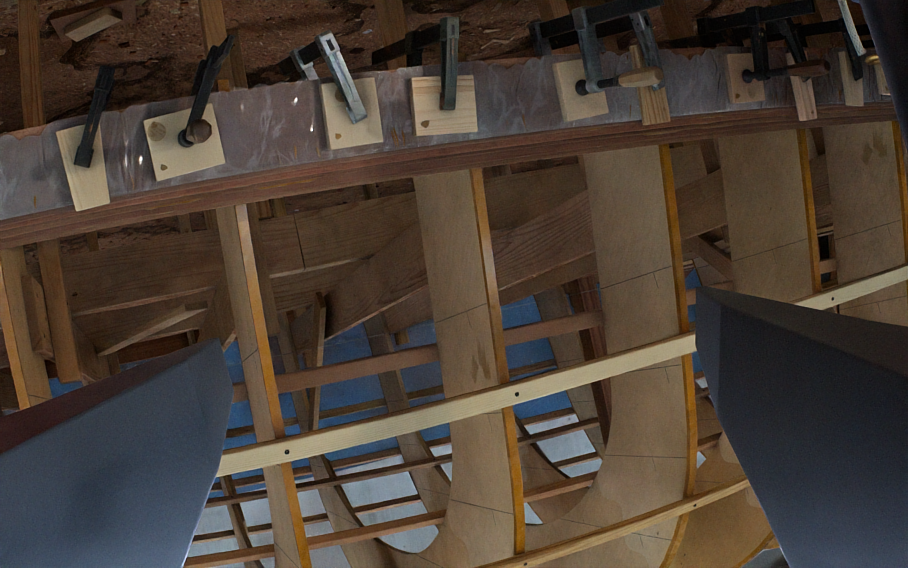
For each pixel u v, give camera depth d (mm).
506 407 1704
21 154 1270
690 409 1888
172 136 1340
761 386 109
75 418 95
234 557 2061
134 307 3280
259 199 1478
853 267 2462
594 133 1674
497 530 1864
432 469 3823
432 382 5662
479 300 1719
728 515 2546
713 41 1850
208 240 2378
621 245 2034
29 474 85
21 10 1781
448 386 1992
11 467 82
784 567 6277
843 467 88
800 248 2070
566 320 2138
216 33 1885
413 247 2108
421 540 5482
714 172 2372
